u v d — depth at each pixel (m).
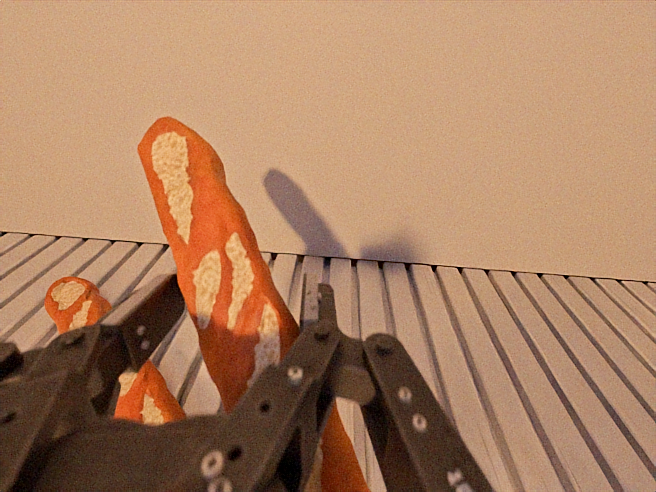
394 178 0.266
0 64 0.218
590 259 0.322
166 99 0.229
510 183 0.264
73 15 0.196
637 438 0.199
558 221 0.290
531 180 0.261
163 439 0.052
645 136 0.231
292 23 0.193
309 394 0.059
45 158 0.269
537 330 0.270
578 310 0.295
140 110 0.236
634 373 0.240
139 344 0.093
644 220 0.284
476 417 0.202
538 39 0.193
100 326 0.084
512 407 0.210
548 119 0.226
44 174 0.280
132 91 0.226
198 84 0.221
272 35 0.198
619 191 0.264
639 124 0.225
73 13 0.195
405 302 0.287
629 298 0.315
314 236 0.317
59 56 0.212
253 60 0.208
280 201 0.289
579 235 0.300
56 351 0.071
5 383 0.068
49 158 0.268
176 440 0.052
